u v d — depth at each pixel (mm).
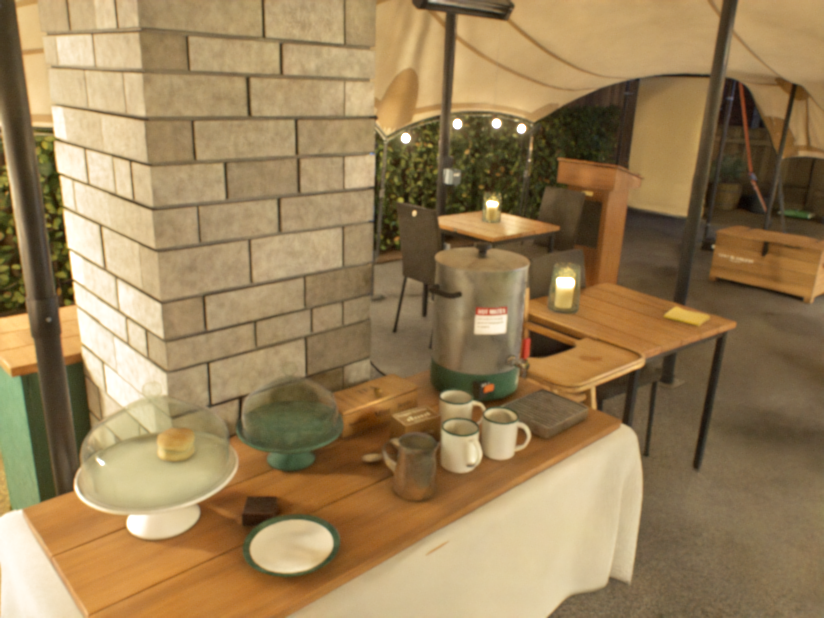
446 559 1303
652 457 3318
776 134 7421
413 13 5199
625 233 8420
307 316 1770
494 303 1707
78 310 1928
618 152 8693
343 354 1887
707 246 7666
